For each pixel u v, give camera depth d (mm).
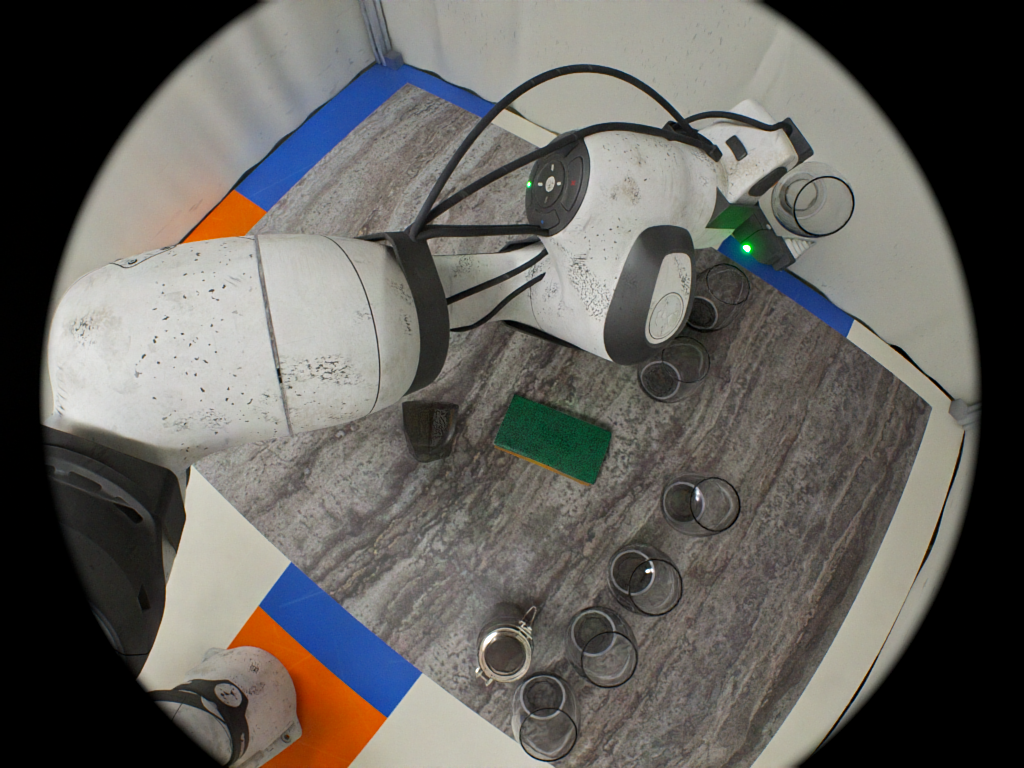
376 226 699
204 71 535
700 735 504
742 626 540
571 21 537
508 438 561
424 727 514
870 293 592
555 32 564
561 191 259
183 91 534
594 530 575
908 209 448
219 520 582
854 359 633
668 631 541
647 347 309
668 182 266
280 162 743
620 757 500
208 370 160
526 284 352
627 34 507
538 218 280
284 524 580
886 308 598
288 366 177
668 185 267
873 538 563
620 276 283
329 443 609
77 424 142
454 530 577
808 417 611
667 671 528
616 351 312
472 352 641
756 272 674
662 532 574
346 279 188
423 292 228
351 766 498
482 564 566
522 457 589
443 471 597
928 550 661
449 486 592
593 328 309
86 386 141
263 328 168
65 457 126
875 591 545
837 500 579
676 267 287
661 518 578
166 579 178
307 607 553
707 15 422
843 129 431
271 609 552
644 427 610
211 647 537
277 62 639
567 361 636
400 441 608
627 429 610
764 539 568
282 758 498
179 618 546
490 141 742
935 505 573
